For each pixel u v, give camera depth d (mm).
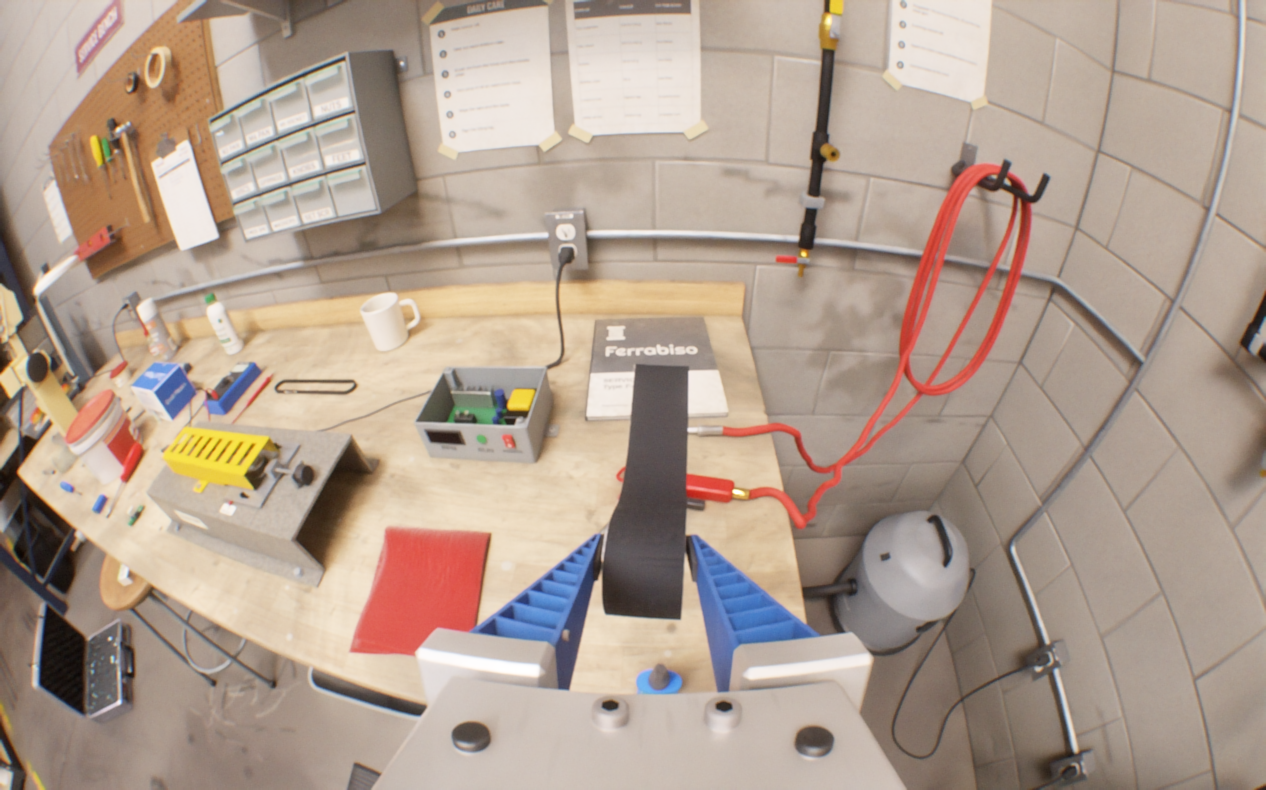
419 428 572
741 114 647
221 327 824
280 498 448
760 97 623
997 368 939
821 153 596
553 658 81
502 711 59
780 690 64
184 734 722
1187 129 253
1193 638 258
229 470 430
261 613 399
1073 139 526
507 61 597
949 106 567
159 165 601
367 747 903
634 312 898
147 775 515
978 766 740
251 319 940
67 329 999
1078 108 477
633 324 851
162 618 1043
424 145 696
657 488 214
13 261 668
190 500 430
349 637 396
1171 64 221
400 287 906
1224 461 276
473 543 491
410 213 788
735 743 52
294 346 881
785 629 97
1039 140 555
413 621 415
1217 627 210
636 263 852
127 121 495
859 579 1062
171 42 407
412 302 834
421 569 466
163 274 853
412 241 831
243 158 543
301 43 523
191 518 439
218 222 766
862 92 588
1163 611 355
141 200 626
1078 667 540
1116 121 433
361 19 515
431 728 52
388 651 386
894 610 923
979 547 1042
